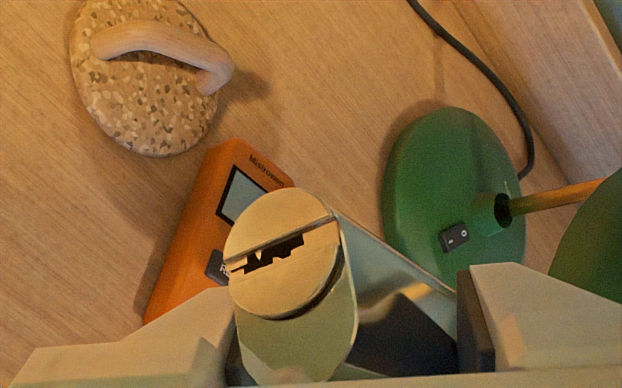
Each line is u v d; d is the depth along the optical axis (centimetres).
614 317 8.5
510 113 71.4
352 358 10.0
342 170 57.3
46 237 42.6
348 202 57.7
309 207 10.3
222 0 50.6
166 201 47.6
